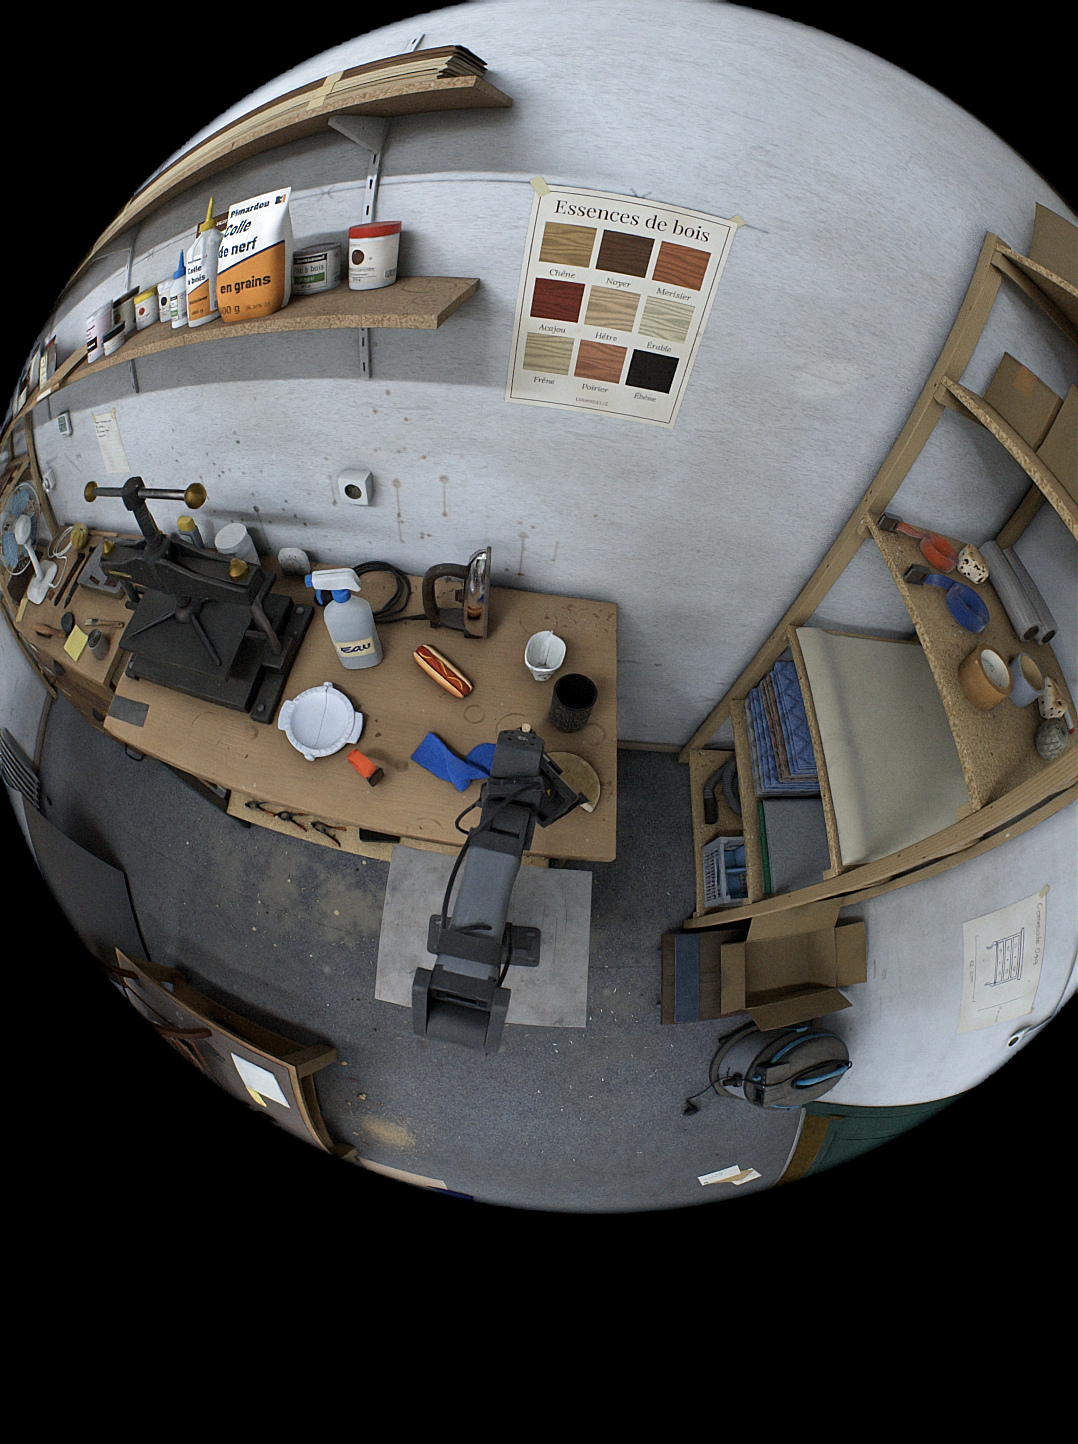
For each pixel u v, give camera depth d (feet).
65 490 2.717
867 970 3.470
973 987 1.976
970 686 2.002
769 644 4.177
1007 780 1.712
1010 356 1.810
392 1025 3.273
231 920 3.446
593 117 1.387
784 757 3.781
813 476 2.989
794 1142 2.185
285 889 3.983
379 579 3.610
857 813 2.729
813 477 2.995
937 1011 2.195
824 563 3.442
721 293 2.134
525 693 3.236
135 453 2.641
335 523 3.376
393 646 3.260
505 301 2.203
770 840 3.680
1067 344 1.745
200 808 4.197
